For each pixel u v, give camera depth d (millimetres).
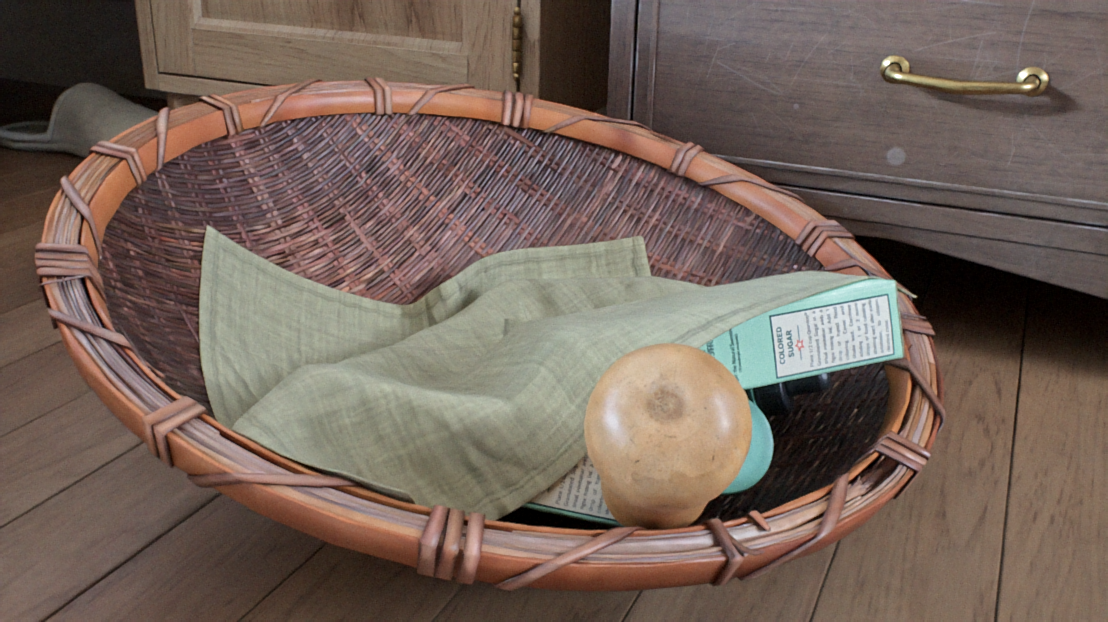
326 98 728
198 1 1085
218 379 557
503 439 464
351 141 741
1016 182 747
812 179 804
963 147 753
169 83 1128
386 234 737
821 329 509
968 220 768
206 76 1105
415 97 762
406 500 407
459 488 466
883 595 543
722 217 750
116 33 1631
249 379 586
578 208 776
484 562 394
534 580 398
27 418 692
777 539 432
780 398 585
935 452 681
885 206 789
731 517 522
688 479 352
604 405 361
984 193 756
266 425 428
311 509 394
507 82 968
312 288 683
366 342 688
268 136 701
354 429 458
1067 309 917
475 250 758
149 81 1138
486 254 759
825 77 775
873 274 658
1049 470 663
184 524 585
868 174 785
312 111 722
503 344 540
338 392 459
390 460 462
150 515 592
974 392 763
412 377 577
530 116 784
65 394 724
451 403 467
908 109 759
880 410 568
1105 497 635
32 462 641
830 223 709
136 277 560
